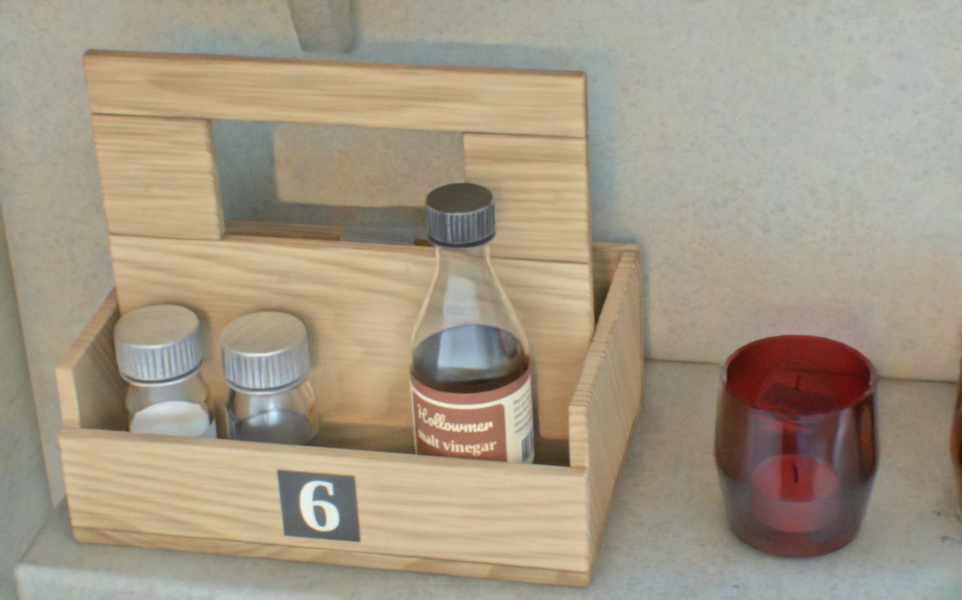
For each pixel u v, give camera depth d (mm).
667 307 1118
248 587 983
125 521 1006
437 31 1073
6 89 1144
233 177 1139
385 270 989
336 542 986
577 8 1051
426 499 965
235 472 979
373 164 1116
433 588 975
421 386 957
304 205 1137
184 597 988
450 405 952
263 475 977
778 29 1033
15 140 1158
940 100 1032
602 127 1078
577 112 932
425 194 1118
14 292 1202
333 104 954
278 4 1085
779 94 1049
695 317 1117
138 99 973
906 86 1033
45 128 1150
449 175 1110
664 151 1076
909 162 1050
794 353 1114
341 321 1007
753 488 992
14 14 1122
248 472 978
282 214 1143
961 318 1084
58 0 1112
